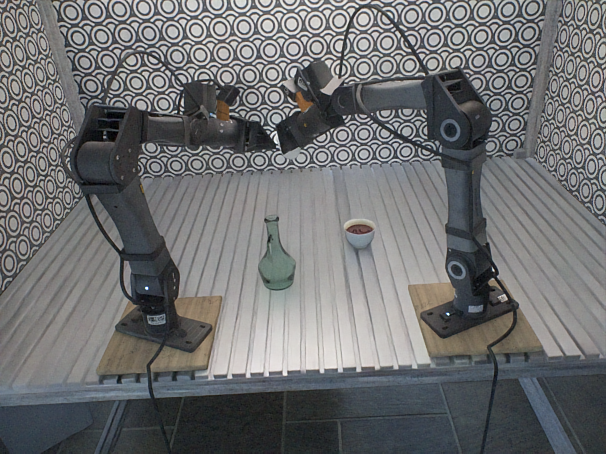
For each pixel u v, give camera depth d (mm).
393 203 1464
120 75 1532
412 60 1523
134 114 788
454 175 856
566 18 1399
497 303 990
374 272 1171
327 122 1046
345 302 1062
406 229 1308
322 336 977
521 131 1641
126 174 780
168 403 1998
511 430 1798
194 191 1592
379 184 1554
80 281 1190
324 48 1501
